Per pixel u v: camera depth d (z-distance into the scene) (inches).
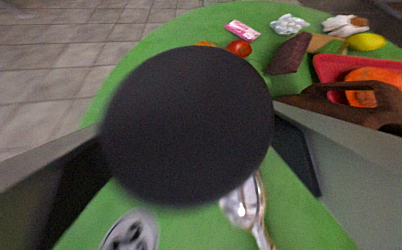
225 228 5.95
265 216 6.27
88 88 32.89
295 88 10.56
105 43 41.85
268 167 7.39
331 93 10.34
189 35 13.20
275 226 6.11
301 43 9.60
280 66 8.96
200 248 5.57
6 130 26.52
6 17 45.10
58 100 30.66
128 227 5.74
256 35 13.18
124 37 44.03
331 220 6.37
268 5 17.94
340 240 6.01
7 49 37.66
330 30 14.84
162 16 52.32
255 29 14.62
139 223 5.83
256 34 13.21
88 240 5.46
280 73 9.53
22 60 35.99
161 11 54.22
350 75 10.59
